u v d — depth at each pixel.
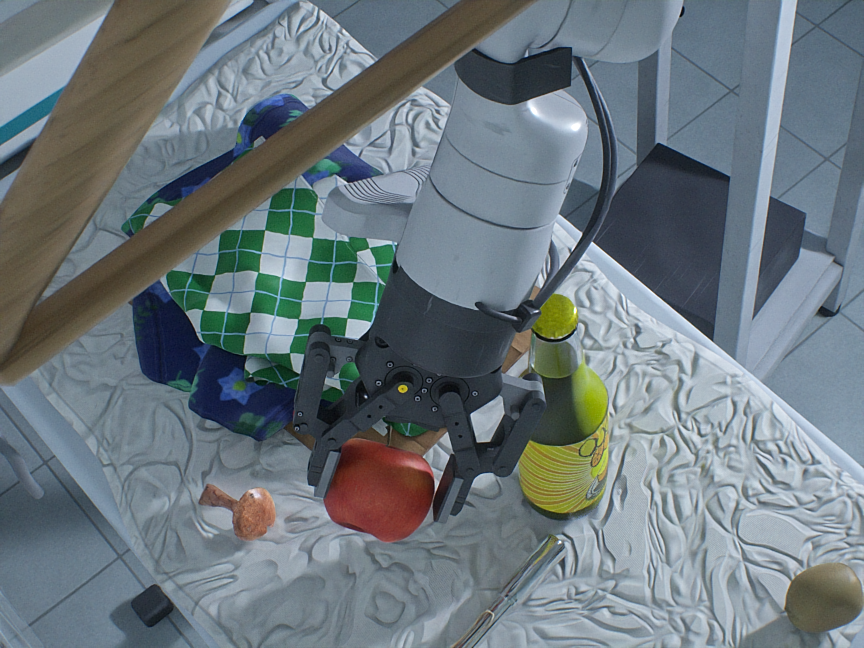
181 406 1.109
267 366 1.084
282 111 1.200
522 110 0.706
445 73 2.485
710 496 1.022
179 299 1.116
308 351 0.808
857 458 2.015
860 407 2.057
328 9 2.598
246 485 1.067
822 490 1.016
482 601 0.998
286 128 0.335
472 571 1.011
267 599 1.015
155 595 1.979
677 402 1.065
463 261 0.748
